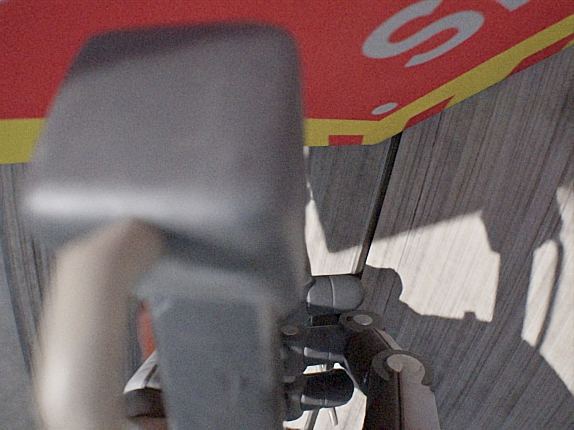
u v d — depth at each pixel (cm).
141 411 7.4
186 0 5.1
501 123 12.8
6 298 37.6
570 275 11.6
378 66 9.0
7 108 6.3
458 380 15.4
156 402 7.7
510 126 12.6
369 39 7.6
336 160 19.3
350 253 19.4
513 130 12.5
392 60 8.8
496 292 13.8
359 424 20.4
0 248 35.4
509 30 8.6
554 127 11.5
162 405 7.7
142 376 8.6
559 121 11.3
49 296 38.6
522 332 13.1
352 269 19.5
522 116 12.2
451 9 7.1
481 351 14.5
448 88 11.8
